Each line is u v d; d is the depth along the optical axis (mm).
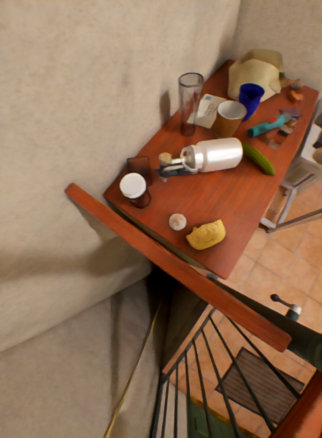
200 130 588
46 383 524
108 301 1504
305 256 1096
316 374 239
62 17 179
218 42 564
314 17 387
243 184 499
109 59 295
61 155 346
